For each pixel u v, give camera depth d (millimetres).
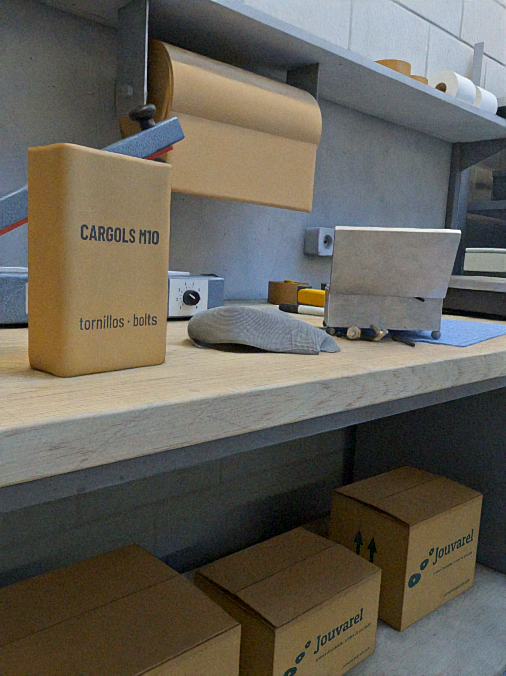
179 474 1432
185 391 456
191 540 1488
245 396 477
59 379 474
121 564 983
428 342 819
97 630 804
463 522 1343
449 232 750
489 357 770
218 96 1037
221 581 1052
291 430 596
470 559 1393
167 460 494
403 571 1213
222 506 1546
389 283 808
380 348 743
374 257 782
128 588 909
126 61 1024
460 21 2001
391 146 1770
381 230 755
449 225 2025
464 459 1554
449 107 1558
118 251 502
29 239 492
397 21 1764
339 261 790
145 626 821
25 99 1032
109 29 1119
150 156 882
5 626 805
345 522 1332
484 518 1520
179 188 1019
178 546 1461
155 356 549
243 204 1405
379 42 1720
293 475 1726
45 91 1053
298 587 1046
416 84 1407
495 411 1482
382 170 1756
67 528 1248
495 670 1127
